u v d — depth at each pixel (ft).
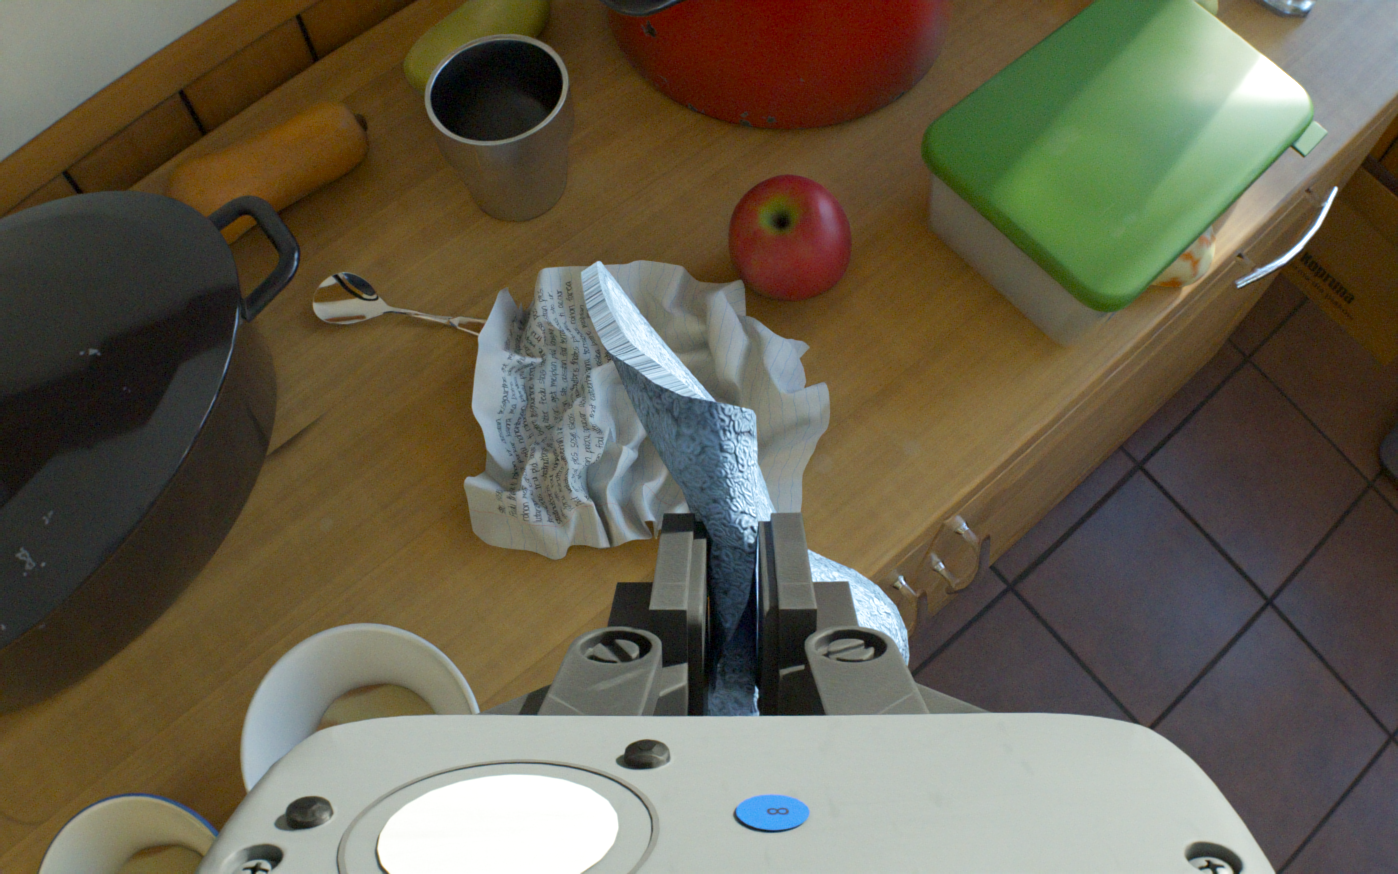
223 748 1.880
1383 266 5.297
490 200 2.209
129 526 1.680
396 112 2.411
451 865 0.298
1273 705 4.460
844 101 2.298
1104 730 0.379
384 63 2.469
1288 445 4.925
